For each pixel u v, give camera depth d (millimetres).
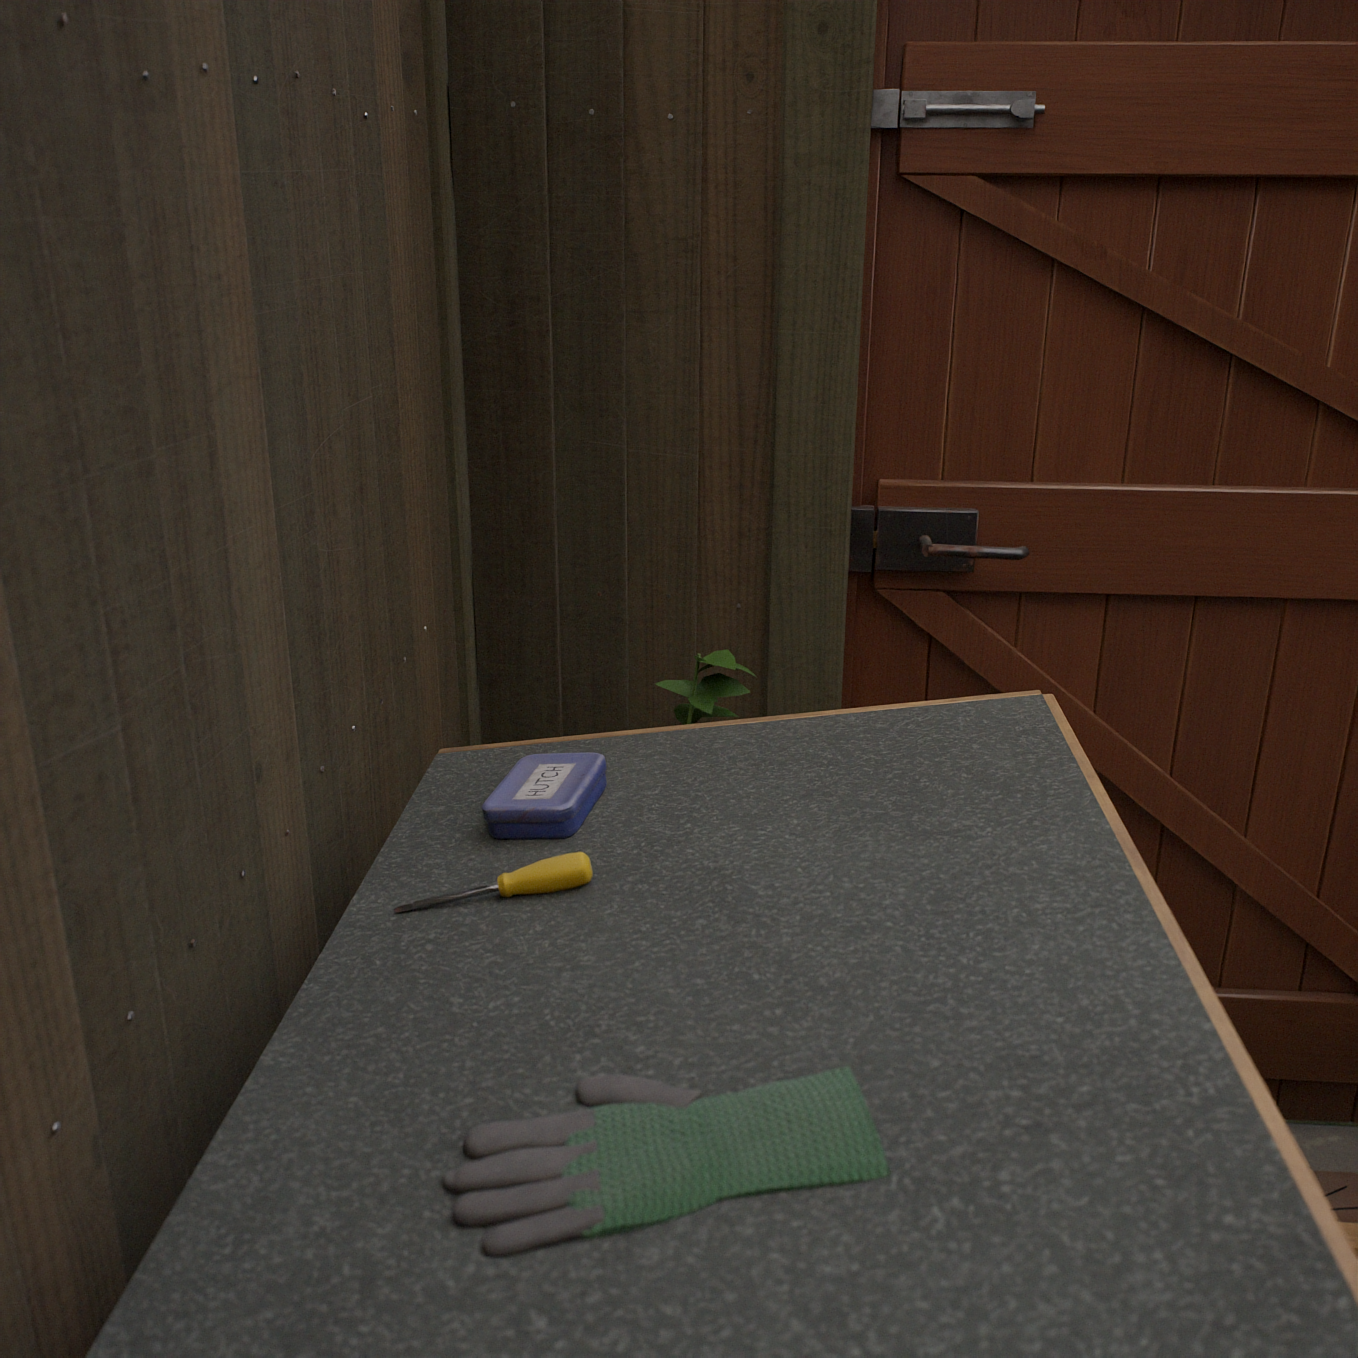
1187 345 1614
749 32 1475
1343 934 1851
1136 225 1570
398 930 973
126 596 841
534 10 1478
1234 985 1915
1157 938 834
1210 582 1691
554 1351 596
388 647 1415
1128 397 1639
